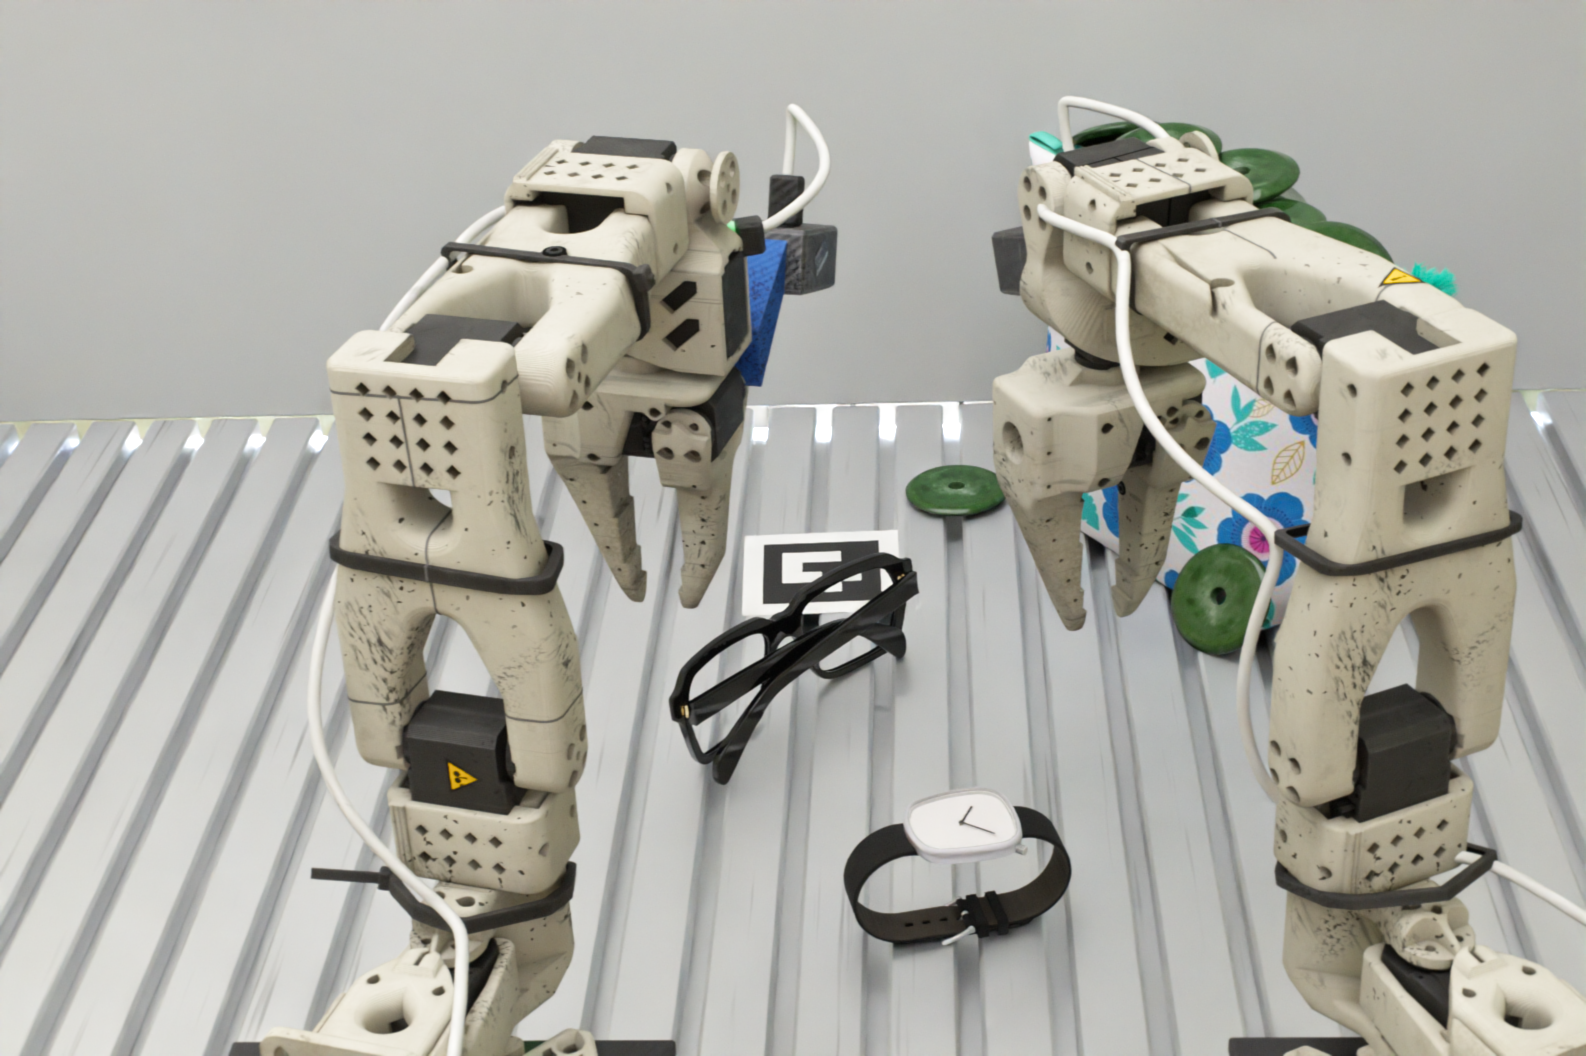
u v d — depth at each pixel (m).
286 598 1.121
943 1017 0.849
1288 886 0.732
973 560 1.122
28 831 0.971
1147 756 0.980
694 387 0.824
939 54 1.171
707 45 1.174
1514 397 1.239
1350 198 1.197
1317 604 0.669
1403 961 0.717
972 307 1.236
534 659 0.698
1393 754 0.700
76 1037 0.862
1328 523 0.666
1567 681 1.013
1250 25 1.156
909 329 1.244
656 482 1.203
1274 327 0.675
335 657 1.074
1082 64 1.170
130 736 1.027
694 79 1.183
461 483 0.675
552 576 0.689
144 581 1.141
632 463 1.247
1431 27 1.153
